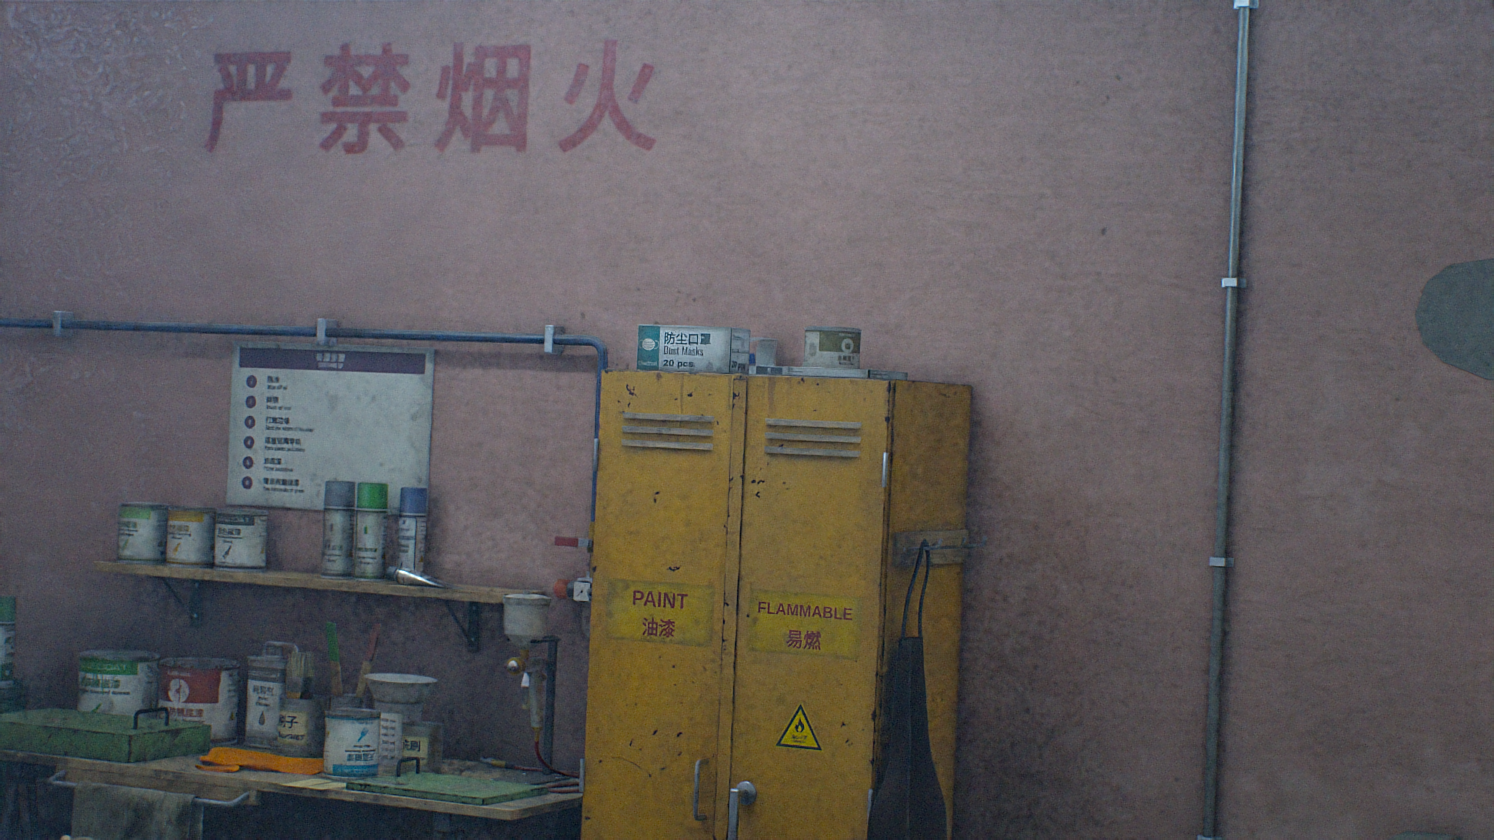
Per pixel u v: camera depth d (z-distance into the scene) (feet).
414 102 19.265
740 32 18.174
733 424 16.732
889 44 17.708
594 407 18.600
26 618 20.683
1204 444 16.753
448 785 17.308
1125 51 17.018
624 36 18.553
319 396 19.549
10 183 20.827
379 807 19.287
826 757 16.435
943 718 17.208
